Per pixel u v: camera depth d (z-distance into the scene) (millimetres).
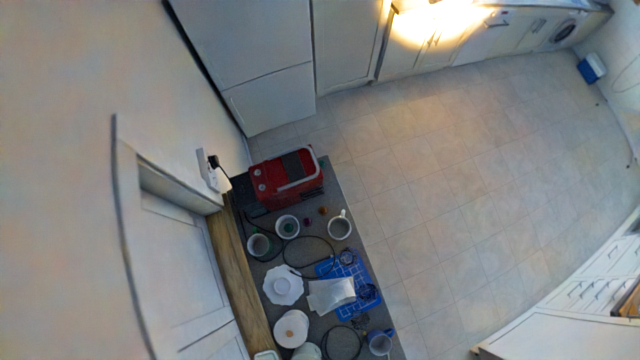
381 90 2224
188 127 839
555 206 1908
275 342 825
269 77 1517
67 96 278
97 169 328
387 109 2172
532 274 1769
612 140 2077
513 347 1268
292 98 1807
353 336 914
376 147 2083
